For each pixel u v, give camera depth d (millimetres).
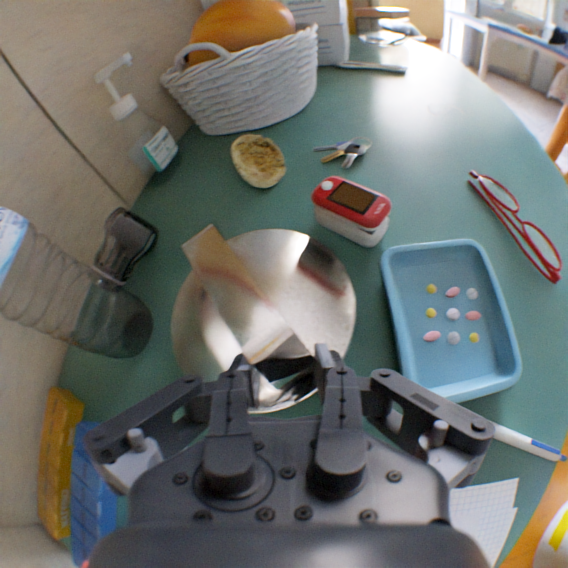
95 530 102
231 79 232
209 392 98
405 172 221
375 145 249
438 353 142
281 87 263
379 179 223
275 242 205
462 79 317
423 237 186
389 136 253
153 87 285
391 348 156
